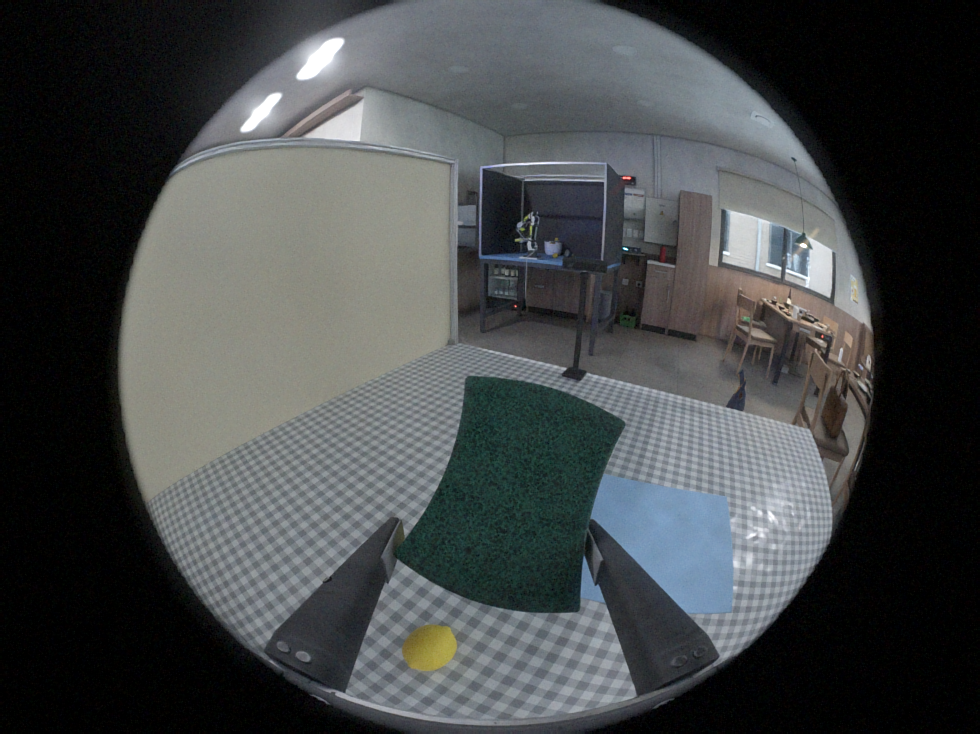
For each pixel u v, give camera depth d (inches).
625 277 169.91
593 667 9.42
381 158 29.06
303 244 24.97
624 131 137.06
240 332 21.57
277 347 25.21
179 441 16.74
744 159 107.77
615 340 142.63
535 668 9.75
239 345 21.70
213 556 11.64
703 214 122.18
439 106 118.65
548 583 3.76
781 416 78.34
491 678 9.26
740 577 12.10
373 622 11.55
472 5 36.53
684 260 135.54
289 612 10.59
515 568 3.88
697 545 15.40
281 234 22.68
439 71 81.22
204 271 17.13
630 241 161.30
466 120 139.28
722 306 145.87
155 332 13.72
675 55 44.93
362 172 27.77
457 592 3.68
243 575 11.56
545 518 4.26
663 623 2.25
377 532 4.20
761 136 73.69
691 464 22.85
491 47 64.33
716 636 8.82
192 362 17.72
